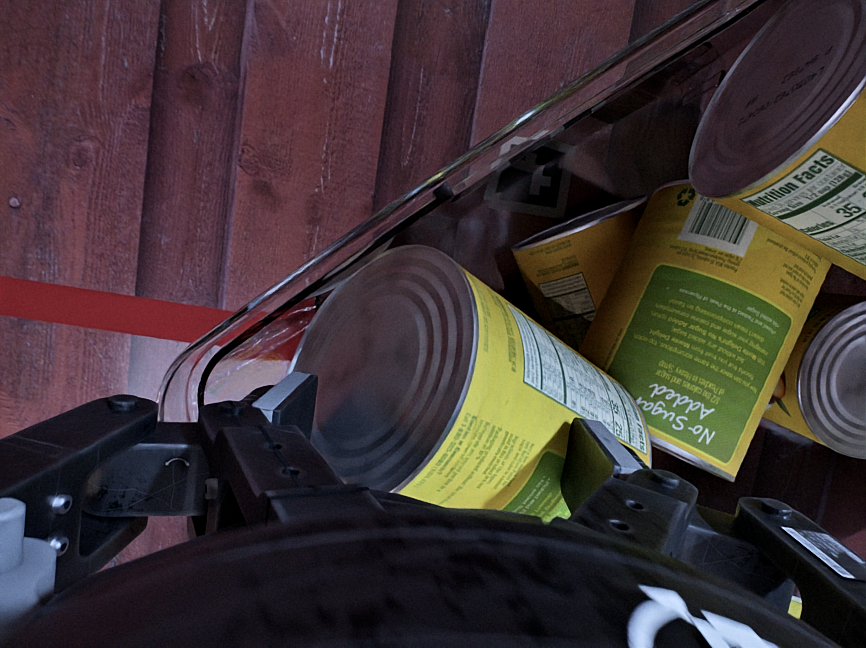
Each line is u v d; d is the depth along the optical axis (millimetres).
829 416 259
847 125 136
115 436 92
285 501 63
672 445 199
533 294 304
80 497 85
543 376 149
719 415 200
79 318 337
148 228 332
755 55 187
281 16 322
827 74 146
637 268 226
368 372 151
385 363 147
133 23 318
